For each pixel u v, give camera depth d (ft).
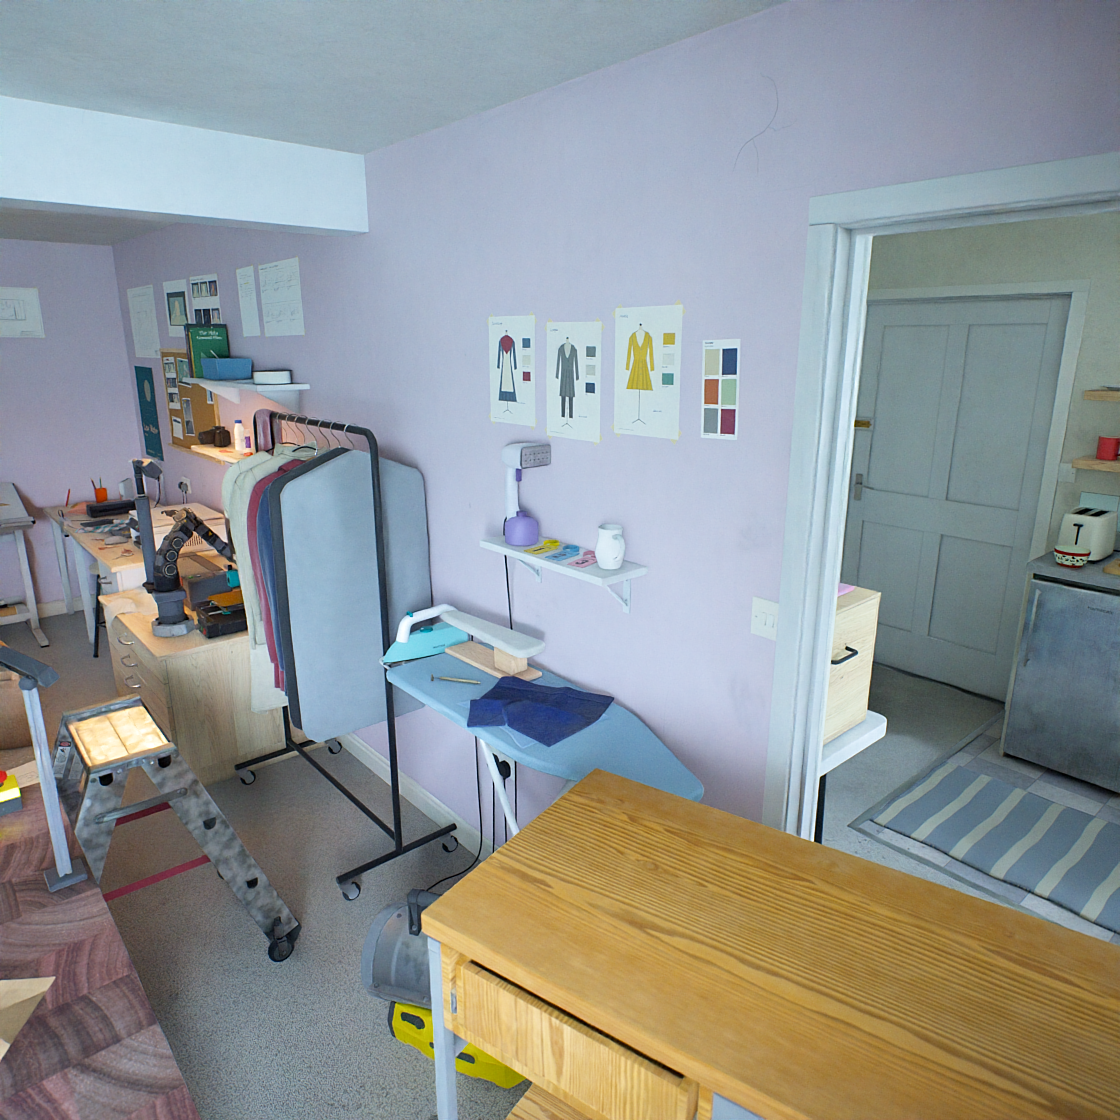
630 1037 3.232
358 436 9.893
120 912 8.463
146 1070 3.533
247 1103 6.344
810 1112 2.845
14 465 16.621
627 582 6.648
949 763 11.361
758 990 3.380
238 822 10.043
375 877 9.015
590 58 5.685
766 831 4.475
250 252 11.435
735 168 5.200
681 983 3.417
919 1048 3.102
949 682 13.983
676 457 6.018
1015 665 11.274
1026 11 3.841
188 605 11.724
